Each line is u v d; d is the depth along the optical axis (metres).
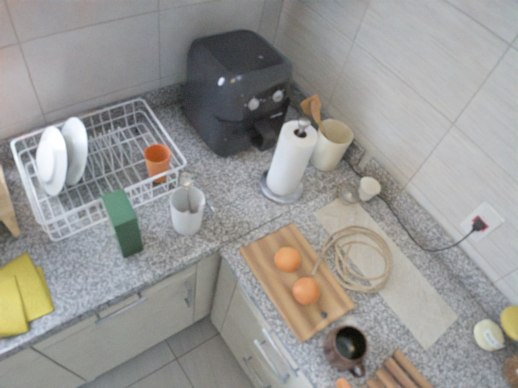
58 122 1.075
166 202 1.064
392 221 1.161
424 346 0.921
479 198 0.939
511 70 0.744
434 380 0.869
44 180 0.940
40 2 0.800
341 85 1.210
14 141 0.950
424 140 1.022
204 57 1.019
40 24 0.840
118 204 0.839
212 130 1.117
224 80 0.973
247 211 1.093
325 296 0.953
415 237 1.137
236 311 1.245
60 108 1.066
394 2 0.919
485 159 0.883
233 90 0.981
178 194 0.973
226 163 1.190
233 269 0.978
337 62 1.183
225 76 0.976
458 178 0.973
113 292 0.874
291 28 1.295
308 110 1.092
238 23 1.234
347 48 1.123
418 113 1.004
